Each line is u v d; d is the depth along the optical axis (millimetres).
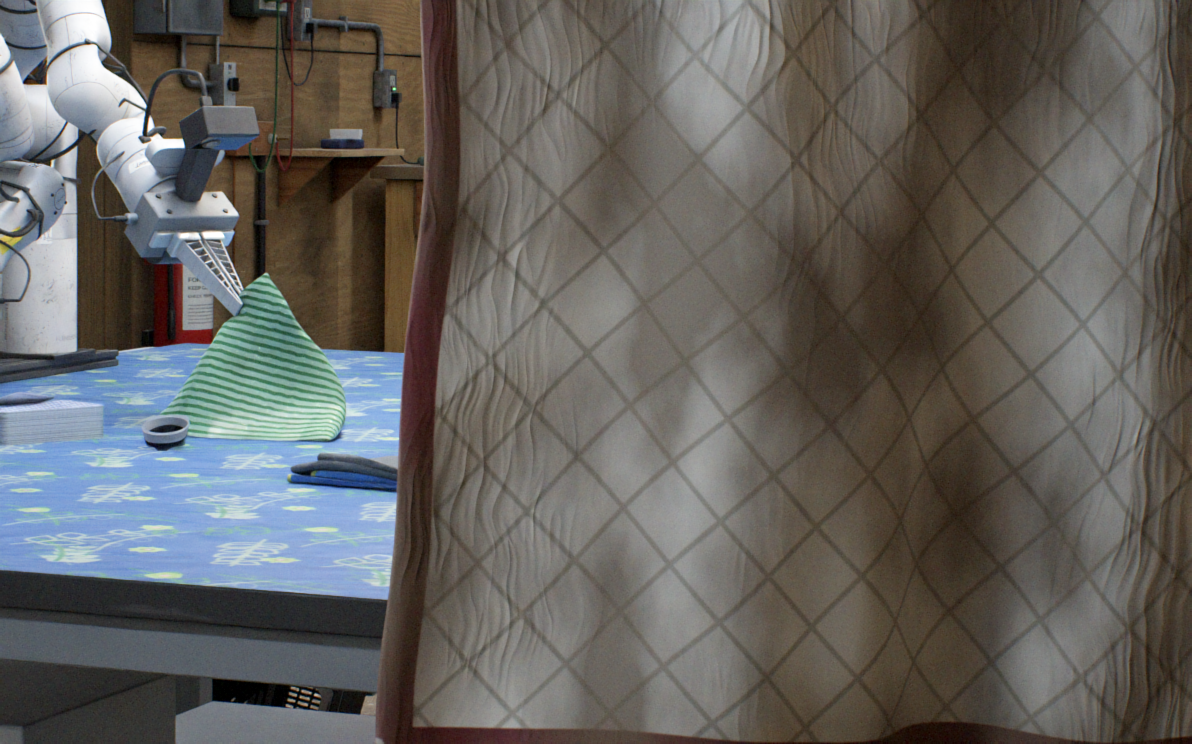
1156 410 1346
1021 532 1379
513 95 1318
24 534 2349
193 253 3113
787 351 1313
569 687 1339
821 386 1319
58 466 2790
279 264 8216
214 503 2545
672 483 1327
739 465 1319
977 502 1378
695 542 1324
